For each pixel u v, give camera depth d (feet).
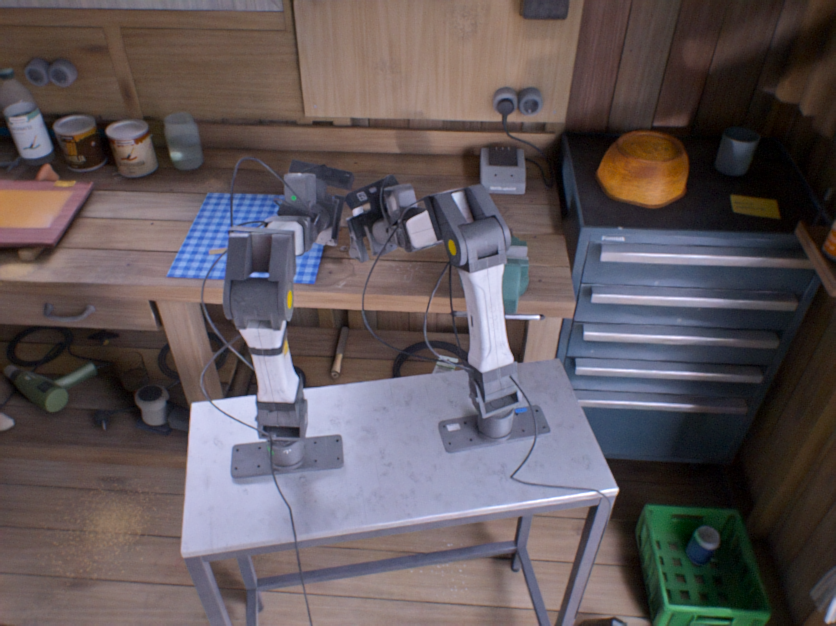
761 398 6.282
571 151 6.117
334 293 5.083
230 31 5.962
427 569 6.605
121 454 6.865
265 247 3.488
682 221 5.337
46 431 6.927
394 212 4.711
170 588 6.499
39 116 6.254
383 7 5.692
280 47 6.020
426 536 6.854
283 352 3.673
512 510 4.053
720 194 5.599
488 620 6.247
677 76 6.085
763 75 6.028
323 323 8.106
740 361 6.007
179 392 7.279
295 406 3.873
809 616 5.804
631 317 5.778
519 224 5.672
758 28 5.774
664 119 6.349
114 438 6.854
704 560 6.453
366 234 5.049
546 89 6.037
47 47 6.177
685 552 6.654
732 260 5.198
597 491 4.049
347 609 6.335
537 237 5.541
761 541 6.609
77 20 5.999
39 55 6.231
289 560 6.688
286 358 3.752
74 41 6.123
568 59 5.855
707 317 5.717
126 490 7.282
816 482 5.769
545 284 5.122
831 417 5.458
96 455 6.908
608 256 5.258
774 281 5.432
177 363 5.869
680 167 5.382
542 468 4.184
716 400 6.292
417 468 4.195
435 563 6.241
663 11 5.747
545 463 4.210
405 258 5.365
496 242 3.788
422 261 5.349
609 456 6.977
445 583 6.503
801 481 6.000
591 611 6.295
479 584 6.492
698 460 6.914
